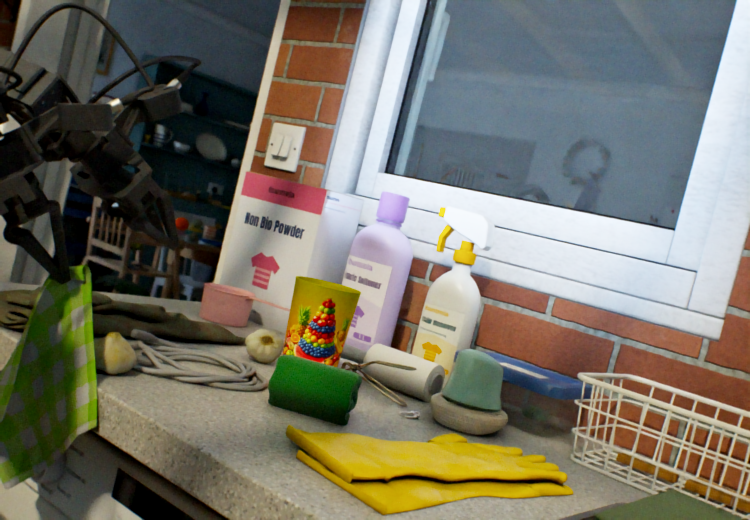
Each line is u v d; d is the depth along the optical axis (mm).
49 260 774
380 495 640
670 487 914
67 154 837
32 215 747
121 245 6583
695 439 1040
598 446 1061
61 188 2250
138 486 814
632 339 1105
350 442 724
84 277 793
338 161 1484
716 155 1090
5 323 886
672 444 1024
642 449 1080
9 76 752
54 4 2073
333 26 1520
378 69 1467
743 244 1038
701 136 1105
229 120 7444
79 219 6583
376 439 766
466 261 1188
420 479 703
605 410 1117
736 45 1089
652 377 1083
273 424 781
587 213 1215
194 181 7304
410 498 647
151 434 699
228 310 1267
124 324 996
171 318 1074
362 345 1266
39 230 2217
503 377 1054
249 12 6697
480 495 716
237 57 7397
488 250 1191
